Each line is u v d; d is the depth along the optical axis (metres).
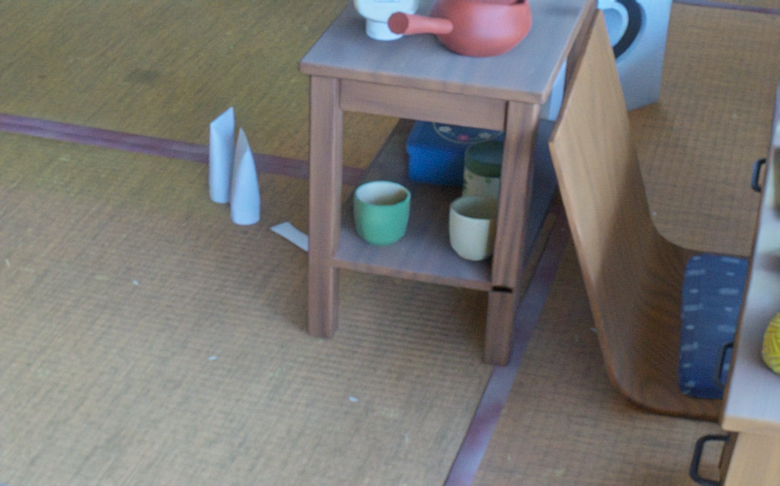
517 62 1.753
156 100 2.578
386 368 1.887
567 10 1.898
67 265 2.091
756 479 1.369
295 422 1.779
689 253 2.129
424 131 2.069
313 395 1.831
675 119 2.547
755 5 3.019
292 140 2.456
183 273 2.083
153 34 2.831
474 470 1.698
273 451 1.726
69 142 2.429
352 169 2.369
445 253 1.893
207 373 1.867
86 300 2.012
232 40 2.813
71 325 1.955
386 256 1.884
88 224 2.197
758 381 1.347
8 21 2.874
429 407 1.812
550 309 2.017
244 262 2.114
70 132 2.462
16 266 2.084
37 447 1.714
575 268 2.113
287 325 1.972
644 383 1.828
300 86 2.640
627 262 1.930
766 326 1.431
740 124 2.532
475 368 1.889
